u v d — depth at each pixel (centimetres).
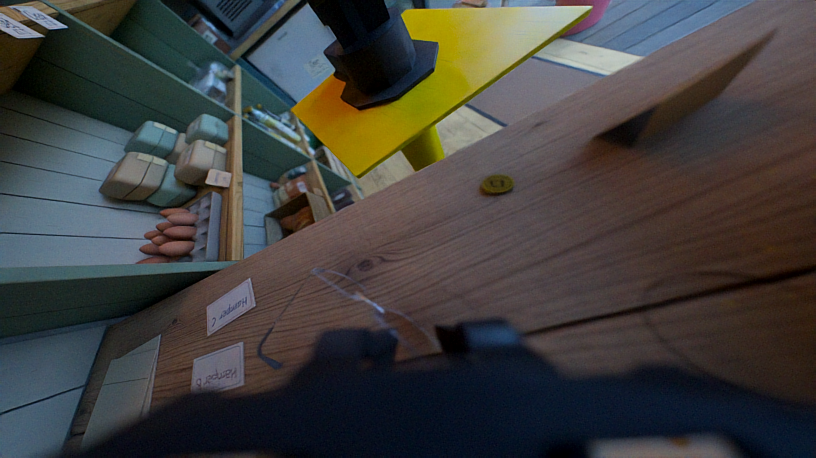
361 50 26.8
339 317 16.3
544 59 116.9
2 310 20.6
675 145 11.4
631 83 13.7
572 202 12.5
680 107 10.5
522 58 24.2
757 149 10.0
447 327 10.0
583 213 12.0
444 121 132.2
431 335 13.0
